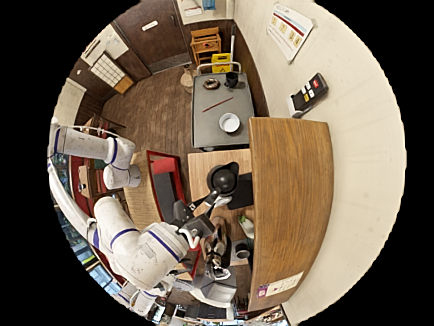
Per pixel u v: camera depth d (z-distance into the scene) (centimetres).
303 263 16.4
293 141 18.0
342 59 6.3
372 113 5.3
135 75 131.5
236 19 56.0
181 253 16.3
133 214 69.9
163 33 69.3
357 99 8.0
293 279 15.5
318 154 18.0
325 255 13.7
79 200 65.3
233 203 58.9
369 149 7.7
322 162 17.9
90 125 77.1
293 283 15.3
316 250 16.6
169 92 150.6
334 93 13.8
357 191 10.5
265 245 16.9
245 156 60.7
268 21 20.3
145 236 14.7
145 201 71.0
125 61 82.6
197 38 97.5
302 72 21.8
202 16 54.5
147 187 71.7
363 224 6.3
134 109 148.8
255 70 58.6
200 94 69.0
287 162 17.8
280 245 16.9
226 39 106.4
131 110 148.7
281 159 17.8
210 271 21.0
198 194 59.3
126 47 54.6
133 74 125.6
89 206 93.6
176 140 146.3
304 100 23.1
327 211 17.3
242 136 67.6
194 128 67.6
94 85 73.1
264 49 38.1
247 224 53.3
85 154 21.6
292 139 18.0
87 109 91.4
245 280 132.6
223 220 54.9
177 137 146.6
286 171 17.7
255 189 17.7
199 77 70.0
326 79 14.4
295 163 17.8
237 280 132.6
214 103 68.7
